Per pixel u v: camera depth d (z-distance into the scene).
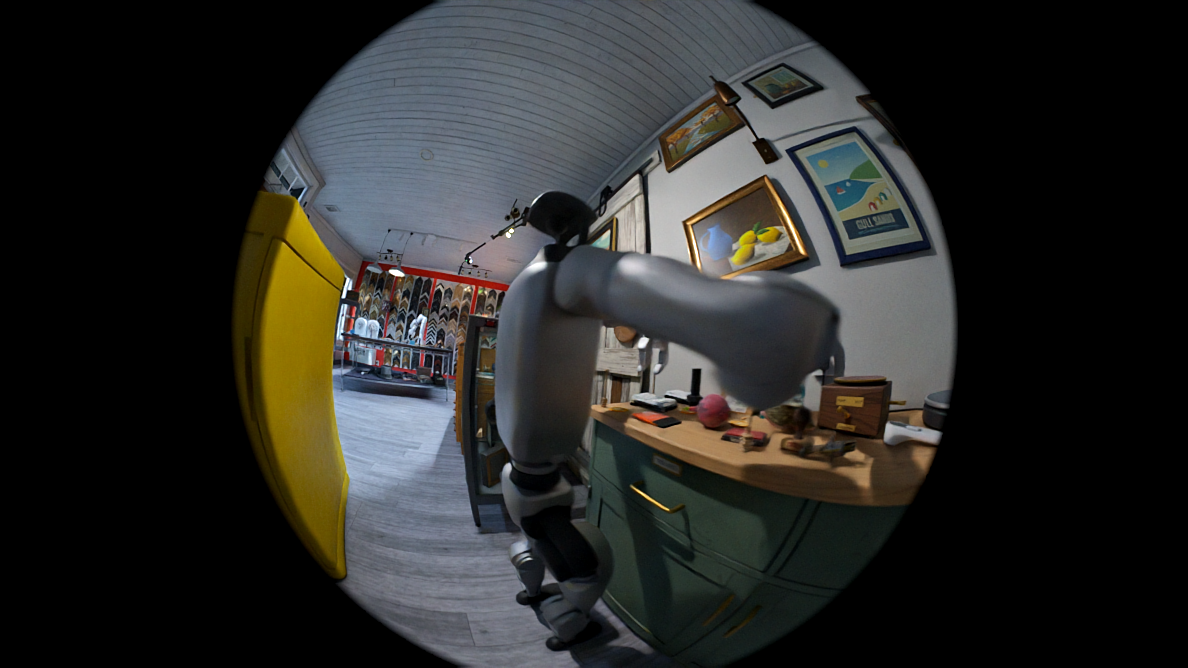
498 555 0.473
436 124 0.798
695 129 0.755
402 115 0.536
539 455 0.246
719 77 0.453
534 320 0.232
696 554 0.182
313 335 0.292
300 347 0.196
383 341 1.913
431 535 0.424
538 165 1.525
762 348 0.067
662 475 0.310
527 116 0.970
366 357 2.731
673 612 0.122
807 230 0.379
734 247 0.632
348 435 0.726
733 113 0.498
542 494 0.248
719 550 0.156
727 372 0.087
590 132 1.161
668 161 0.954
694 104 0.722
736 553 0.131
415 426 1.494
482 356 1.523
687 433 0.331
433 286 3.938
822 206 0.300
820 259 0.351
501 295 4.825
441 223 2.296
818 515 0.069
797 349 0.058
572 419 0.255
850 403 0.151
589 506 0.485
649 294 0.119
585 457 1.226
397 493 0.564
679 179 0.910
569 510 0.268
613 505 0.398
